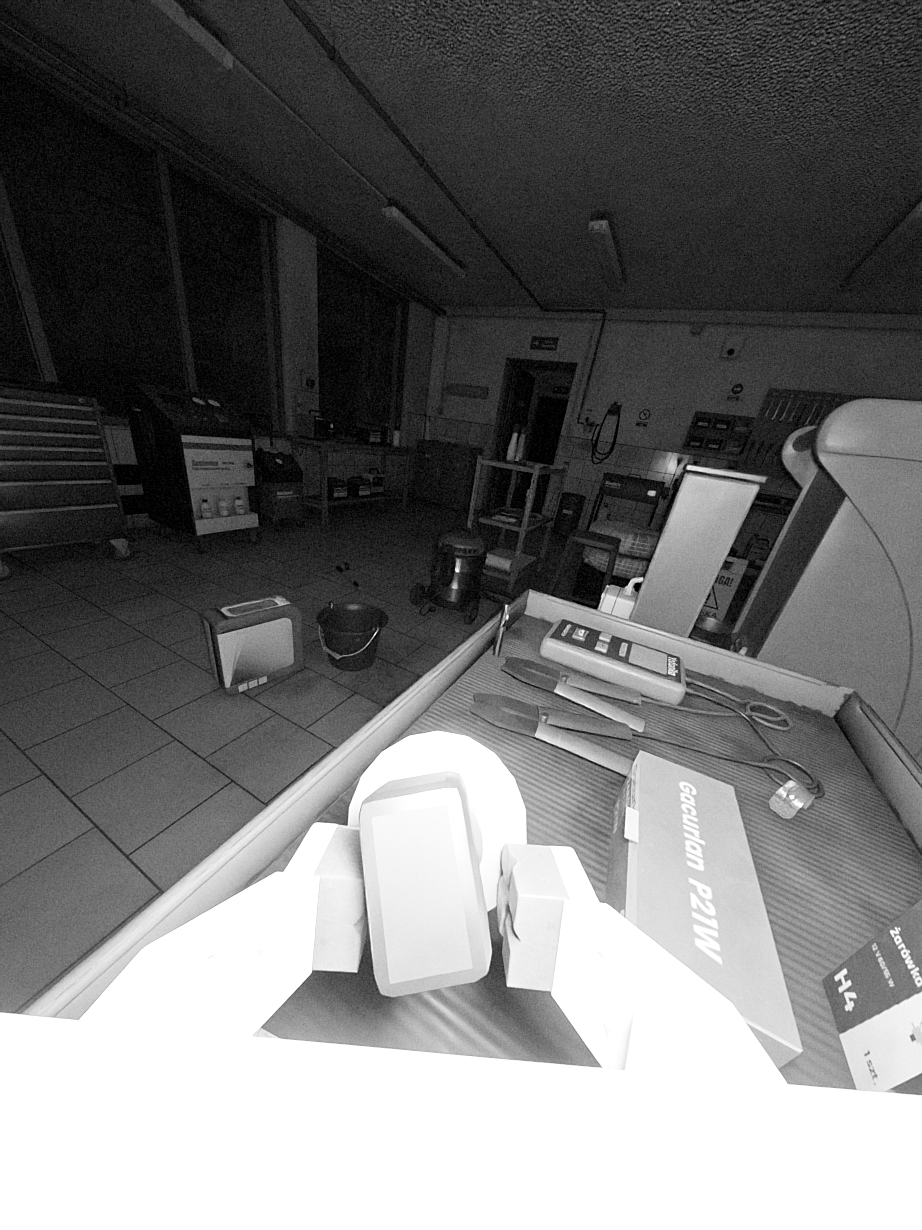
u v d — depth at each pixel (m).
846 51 1.489
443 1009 0.180
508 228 3.128
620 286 3.624
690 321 4.139
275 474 3.327
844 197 2.227
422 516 5.077
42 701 1.355
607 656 0.456
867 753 0.393
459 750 0.094
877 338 3.599
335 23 1.698
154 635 1.808
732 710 0.447
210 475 2.653
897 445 0.974
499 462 2.639
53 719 1.293
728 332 4.059
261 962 0.057
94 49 2.030
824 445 1.046
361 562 3.130
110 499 2.303
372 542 3.680
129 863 0.940
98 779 1.123
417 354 5.344
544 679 0.416
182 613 2.022
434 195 2.843
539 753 0.340
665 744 0.375
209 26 1.792
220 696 1.507
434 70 1.848
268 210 3.232
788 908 0.247
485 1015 0.181
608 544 2.018
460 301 5.052
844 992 0.198
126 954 0.158
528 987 0.068
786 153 1.995
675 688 0.424
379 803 0.060
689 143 2.031
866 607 1.122
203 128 2.512
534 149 2.245
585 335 4.654
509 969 0.068
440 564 2.321
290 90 2.099
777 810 0.312
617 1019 0.056
